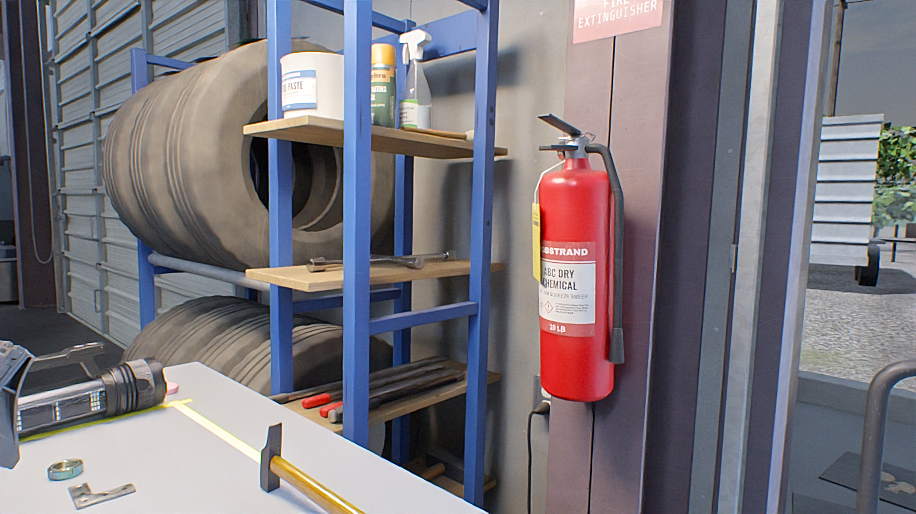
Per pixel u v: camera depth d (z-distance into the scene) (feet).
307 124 3.258
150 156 4.754
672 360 3.956
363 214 3.462
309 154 6.575
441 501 2.139
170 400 3.151
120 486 2.163
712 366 3.807
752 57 3.509
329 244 5.128
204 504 2.074
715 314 3.772
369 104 3.419
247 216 4.480
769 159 3.296
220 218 4.327
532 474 4.943
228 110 4.270
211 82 4.207
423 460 5.423
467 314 4.368
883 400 2.535
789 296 3.534
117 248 12.989
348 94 3.382
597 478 3.386
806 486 7.039
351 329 3.510
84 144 14.274
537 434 4.877
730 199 3.662
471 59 5.142
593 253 2.813
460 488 4.897
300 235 4.928
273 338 4.223
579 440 3.459
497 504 5.254
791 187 3.404
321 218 5.634
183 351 5.338
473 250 4.473
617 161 3.170
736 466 3.409
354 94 3.341
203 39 8.968
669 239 3.918
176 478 2.264
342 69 3.547
